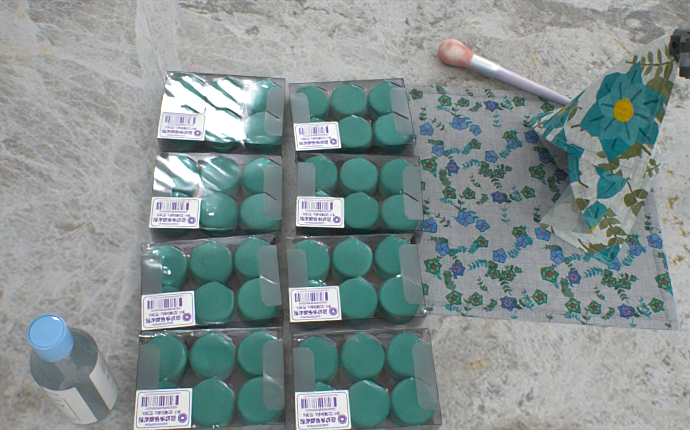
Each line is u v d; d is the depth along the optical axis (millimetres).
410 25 926
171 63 867
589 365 737
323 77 876
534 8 958
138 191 785
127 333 712
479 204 812
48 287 727
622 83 675
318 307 711
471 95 881
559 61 919
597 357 742
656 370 741
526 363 732
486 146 849
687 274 795
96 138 811
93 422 662
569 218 768
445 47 882
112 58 863
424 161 832
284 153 822
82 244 751
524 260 784
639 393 728
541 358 736
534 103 884
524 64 912
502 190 823
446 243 786
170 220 741
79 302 723
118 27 885
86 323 714
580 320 758
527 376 726
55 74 846
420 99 872
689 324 767
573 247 797
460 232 794
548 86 899
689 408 726
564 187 832
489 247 788
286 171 812
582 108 718
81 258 744
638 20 963
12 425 665
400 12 935
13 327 706
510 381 722
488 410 707
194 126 796
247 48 887
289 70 877
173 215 744
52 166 790
